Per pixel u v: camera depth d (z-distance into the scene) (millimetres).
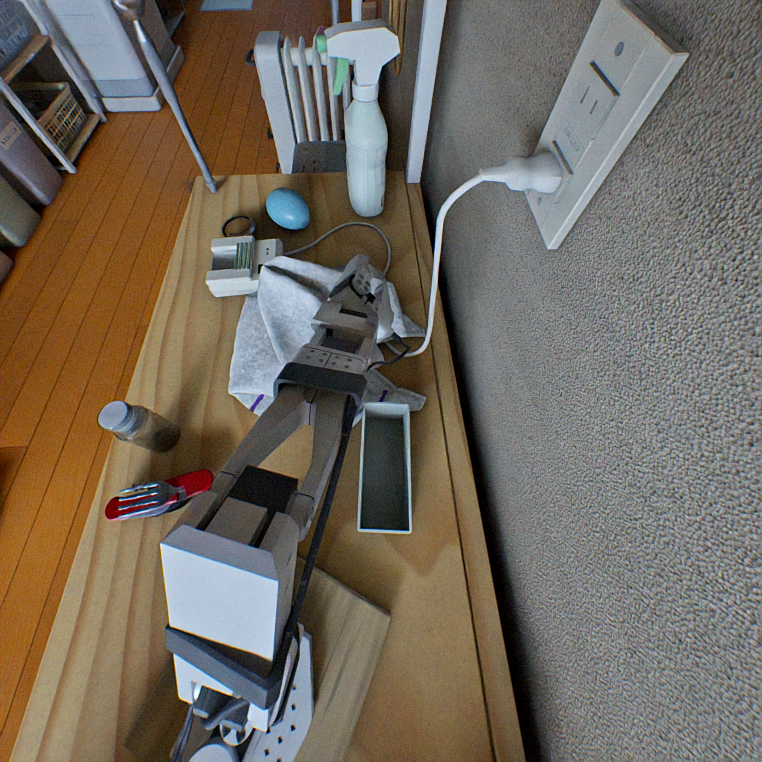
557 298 248
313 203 612
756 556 127
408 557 349
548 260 258
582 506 228
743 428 130
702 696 150
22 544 930
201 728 267
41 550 924
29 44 1541
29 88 1749
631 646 190
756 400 125
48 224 1536
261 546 144
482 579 340
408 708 295
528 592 312
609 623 207
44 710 293
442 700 297
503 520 363
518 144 297
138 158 1780
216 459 395
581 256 219
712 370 140
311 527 362
